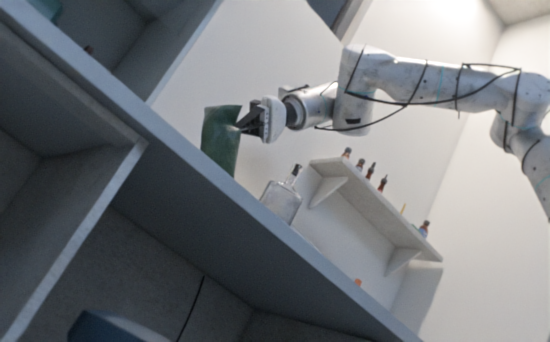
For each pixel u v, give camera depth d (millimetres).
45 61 771
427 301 1941
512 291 1739
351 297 1062
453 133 2310
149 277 1448
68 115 944
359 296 1075
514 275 1768
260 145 1705
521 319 1663
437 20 2272
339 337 1346
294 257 1015
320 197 1791
